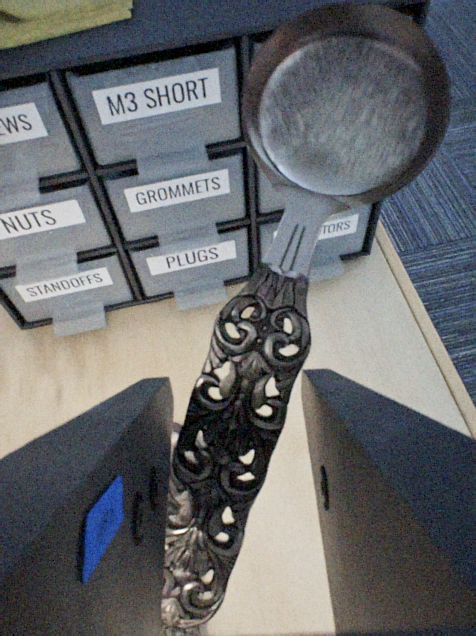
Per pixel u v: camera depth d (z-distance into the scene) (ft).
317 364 1.283
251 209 1.192
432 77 0.472
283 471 1.148
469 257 4.920
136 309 1.404
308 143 0.490
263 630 0.990
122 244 1.208
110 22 0.879
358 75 0.499
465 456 0.196
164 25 0.864
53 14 0.858
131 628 0.252
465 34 6.864
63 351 1.348
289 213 0.434
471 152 5.673
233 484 0.410
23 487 0.189
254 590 1.027
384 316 1.344
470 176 5.482
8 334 1.387
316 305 1.375
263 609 1.009
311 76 0.501
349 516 0.249
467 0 7.300
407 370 1.259
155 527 0.327
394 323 1.331
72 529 0.178
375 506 0.195
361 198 0.441
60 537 0.166
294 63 0.499
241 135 1.044
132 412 0.299
